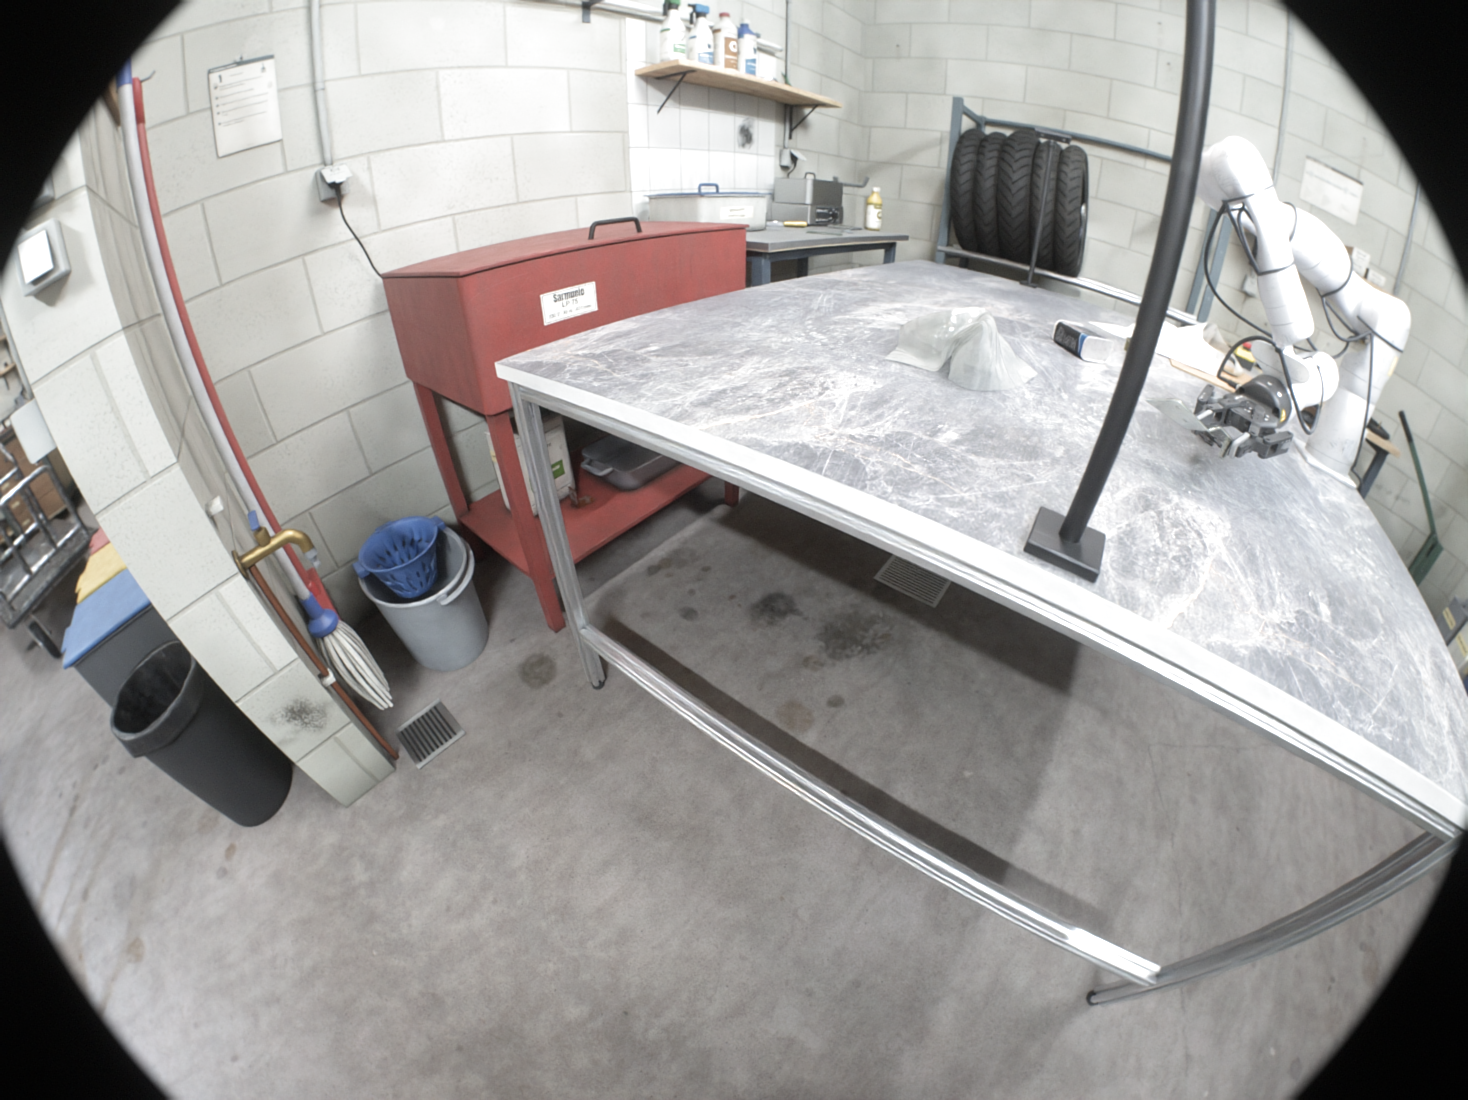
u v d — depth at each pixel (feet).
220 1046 1.286
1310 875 1.999
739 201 4.639
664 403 1.760
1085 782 3.076
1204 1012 1.597
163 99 1.152
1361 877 0.692
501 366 2.202
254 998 1.643
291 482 3.264
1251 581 1.039
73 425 0.977
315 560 2.297
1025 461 1.490
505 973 2.199
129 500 1.303
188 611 1.685
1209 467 1.575
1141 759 3.148
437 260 3.136
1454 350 2.244
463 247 3.611
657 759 3.389
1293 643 0.851
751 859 2.846
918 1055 1.863
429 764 3.227
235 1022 1.462
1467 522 2.773
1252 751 2.990
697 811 3.096
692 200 4.324
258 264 2.360
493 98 3.037
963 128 6.029
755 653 4.135
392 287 3.038
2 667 2.808
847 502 1.372
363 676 2.972
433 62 2.486
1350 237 2.955
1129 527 1.225
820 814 3.073
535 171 3.725
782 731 3.572
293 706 2.342
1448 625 2.619
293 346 2.861
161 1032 1.130
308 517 3.493
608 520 4.505
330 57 1.894
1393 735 0.576
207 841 2.361
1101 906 2.358
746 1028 2.054
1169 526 1.235
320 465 3.430
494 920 2.441
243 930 1.965
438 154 2.996
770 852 2.880
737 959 2.365
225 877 2.204
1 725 2.192
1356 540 1.218
